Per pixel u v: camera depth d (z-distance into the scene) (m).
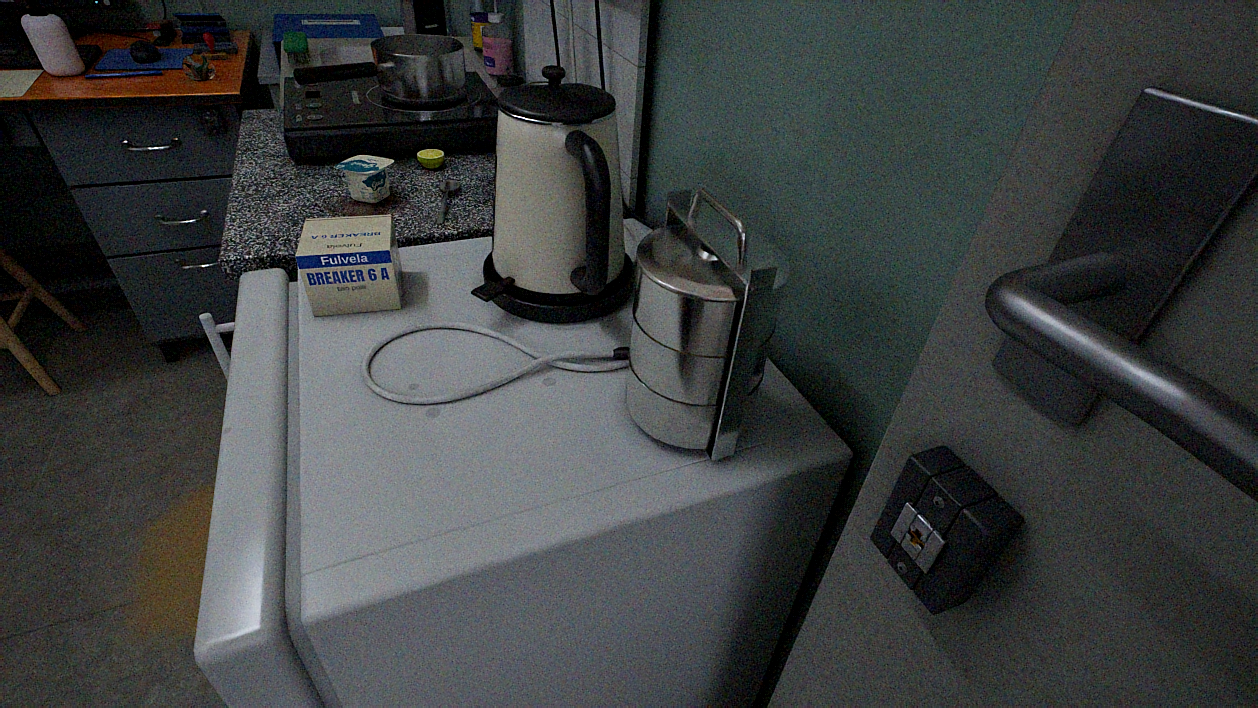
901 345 0.518
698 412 0.523
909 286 0.498
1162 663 0.248
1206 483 0.222
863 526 0.399
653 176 0.899
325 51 1.561
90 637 1.245
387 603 0.442
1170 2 0.206
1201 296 0.212
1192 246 0.208
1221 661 0.229
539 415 0.585
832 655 0.461
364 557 0.459
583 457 0.547
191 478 1.553
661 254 0.490
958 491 0.299
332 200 0.905
